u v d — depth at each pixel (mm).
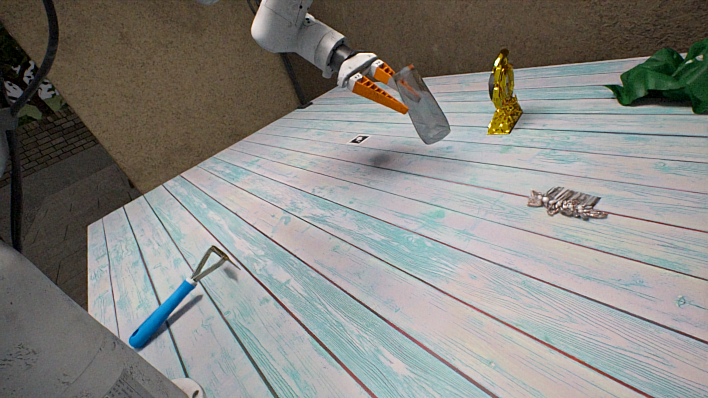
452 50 1203
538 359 299
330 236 574
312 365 372
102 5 1514
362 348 369
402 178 659
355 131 993
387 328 380
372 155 802
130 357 316
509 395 283
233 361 415
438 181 605
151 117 1737
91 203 4383
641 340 284
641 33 804
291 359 389
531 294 355
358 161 801
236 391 377
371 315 403
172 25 1709
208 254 582
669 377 257
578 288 342
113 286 688
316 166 864
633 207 406
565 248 389
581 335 304
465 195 541
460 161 638
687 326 281
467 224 481
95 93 1567
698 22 726
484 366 310
